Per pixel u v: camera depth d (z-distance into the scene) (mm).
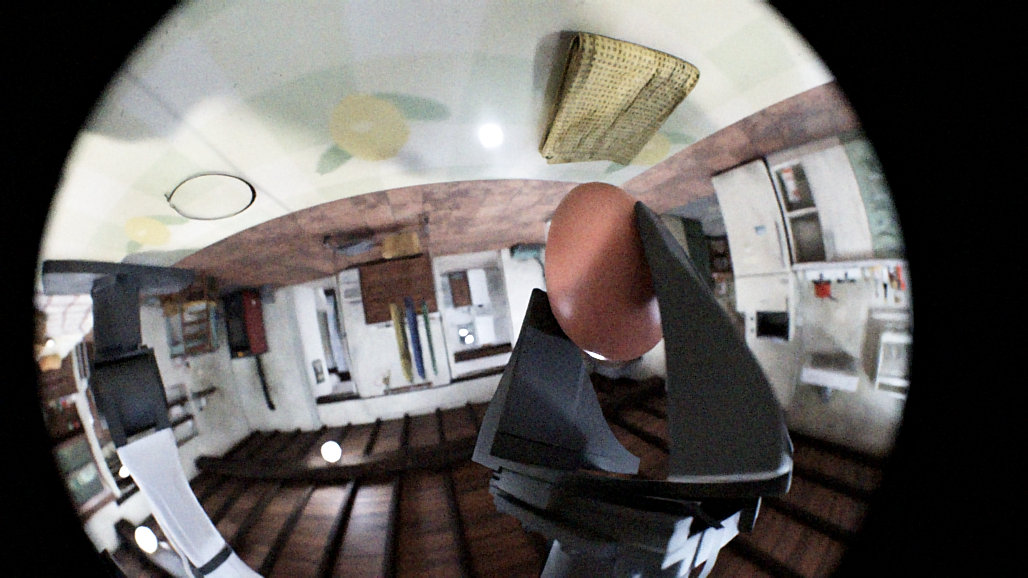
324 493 1946
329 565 1040
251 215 127
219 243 1268
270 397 3396
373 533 1464
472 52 57
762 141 565
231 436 2735
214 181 74
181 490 80
